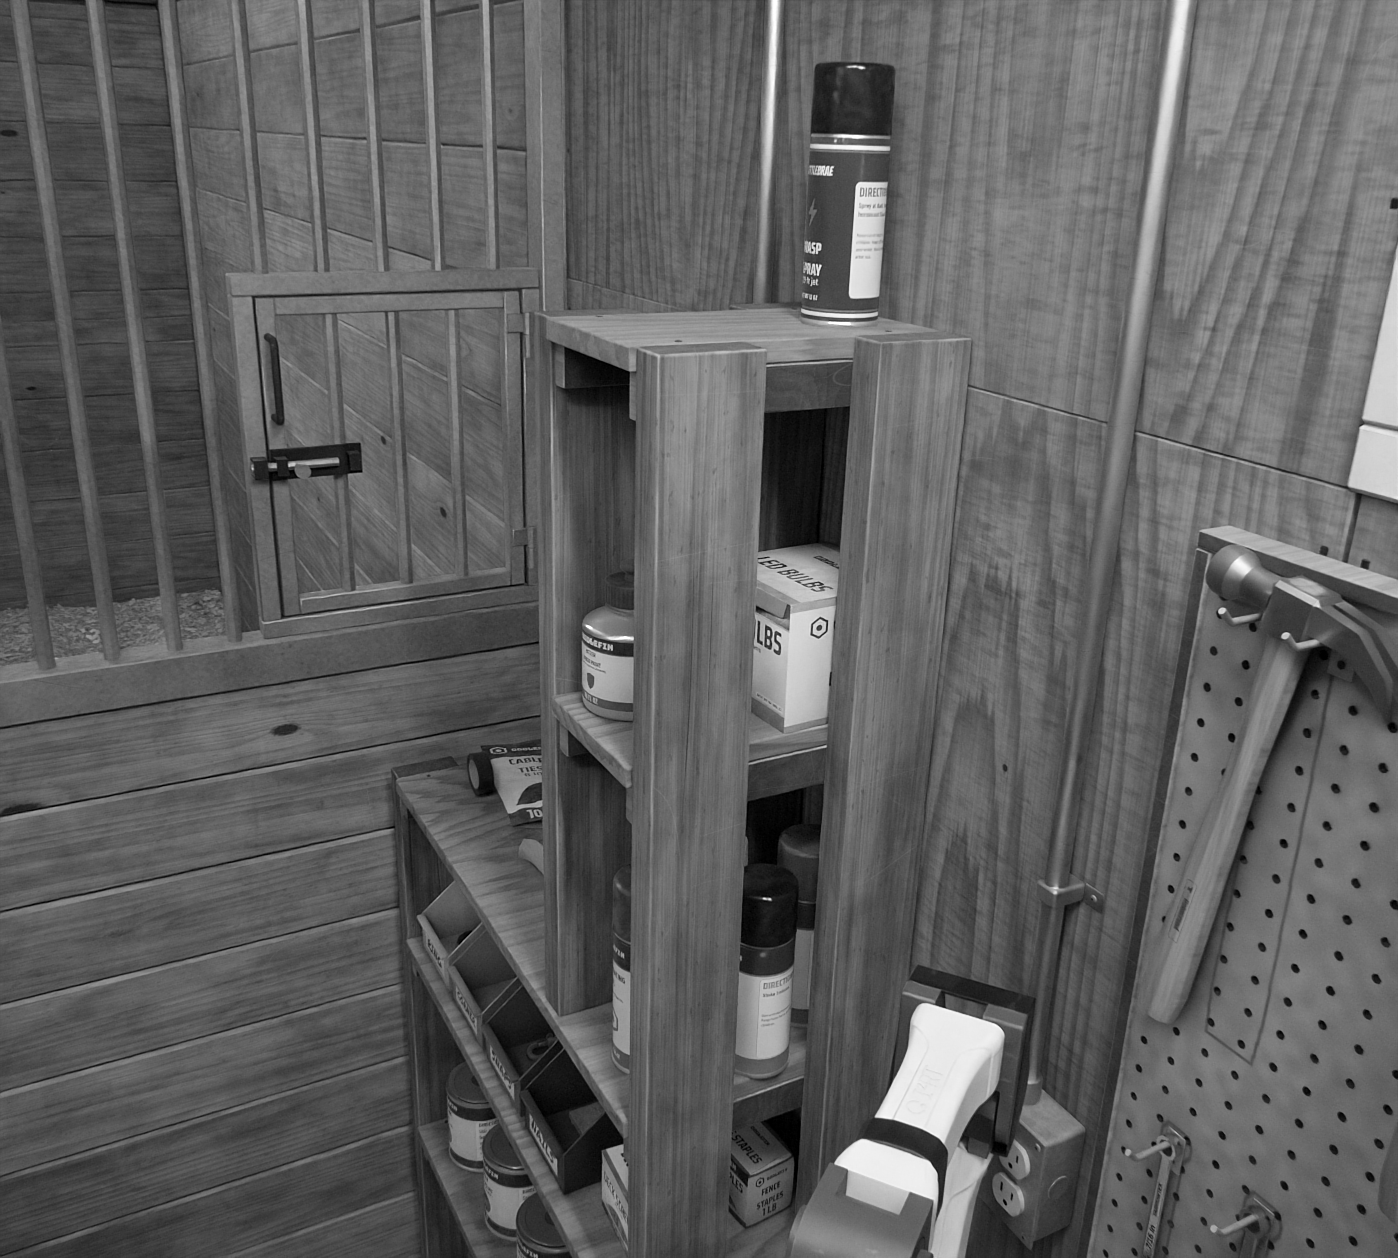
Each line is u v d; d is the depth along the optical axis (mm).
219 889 1796
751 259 1313
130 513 5062
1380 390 731
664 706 1003
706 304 1408
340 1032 1965
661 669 990
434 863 1860
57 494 4915
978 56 983
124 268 1503
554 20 1625
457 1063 1995
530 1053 1633
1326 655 798
